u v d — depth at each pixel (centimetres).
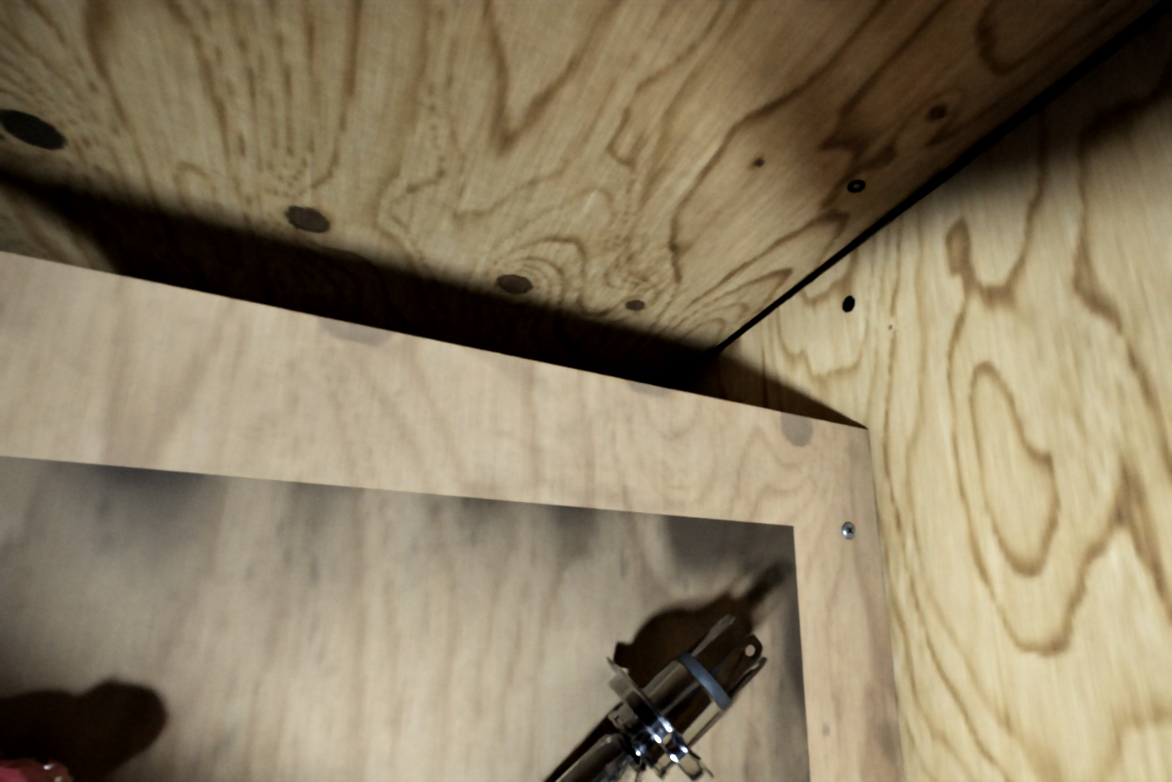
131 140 24.2
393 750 16.5
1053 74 22.9
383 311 36.7
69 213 27.9
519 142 25.0
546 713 18.8
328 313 36.7
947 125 25.0
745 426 25.7
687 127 24.6
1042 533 22.1
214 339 16.7
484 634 18.4
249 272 32.6
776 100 23.6
